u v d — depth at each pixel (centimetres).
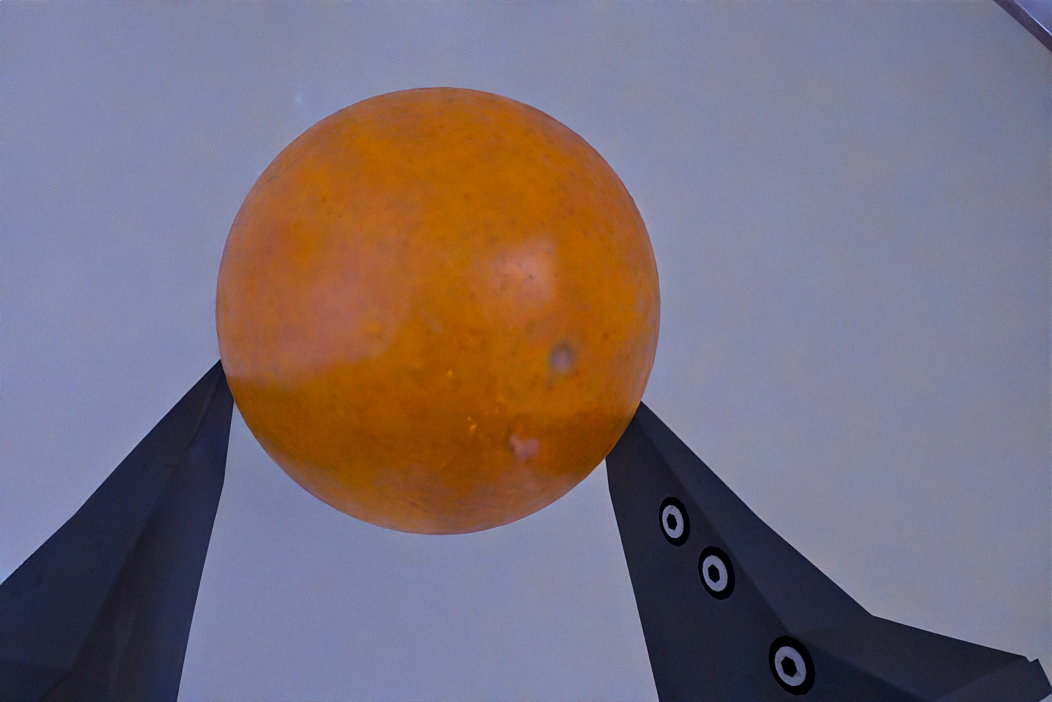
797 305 26.8
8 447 17.4
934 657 5.6
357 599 19.5
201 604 18.2
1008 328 31.5
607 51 27.2
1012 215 34.3
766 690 7.0
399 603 19.9
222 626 18.2
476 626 20.3
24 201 19.1
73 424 18.2
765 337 26.0
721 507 8.6
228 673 17.9
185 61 21.9
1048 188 37.0
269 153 22.0
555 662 20.7
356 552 19.9
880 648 6.1
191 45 22.1
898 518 26.0
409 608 19.9
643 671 21.4
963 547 26.9
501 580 20.9
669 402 24.0
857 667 5.7
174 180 20.9
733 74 29.1
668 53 28.3
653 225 25.7
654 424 10.2
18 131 19.5
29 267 18.8
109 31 21.3
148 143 20.9
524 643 20.6
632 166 26.1
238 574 18.7
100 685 5.0
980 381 29.6
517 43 26.0
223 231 21.0
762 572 7.6
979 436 28.8
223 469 9.2
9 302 18.3
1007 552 27.8
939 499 27.0
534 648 20.6
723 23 29.9
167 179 20.8
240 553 18.9
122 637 5.6
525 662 20.4
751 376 25.3
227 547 18.8
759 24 30.8
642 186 26.0
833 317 27.3
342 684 18.7
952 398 28.6
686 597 8.8
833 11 33.3
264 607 18.7
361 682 18.9
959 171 33.3
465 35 25.4
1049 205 36.5
